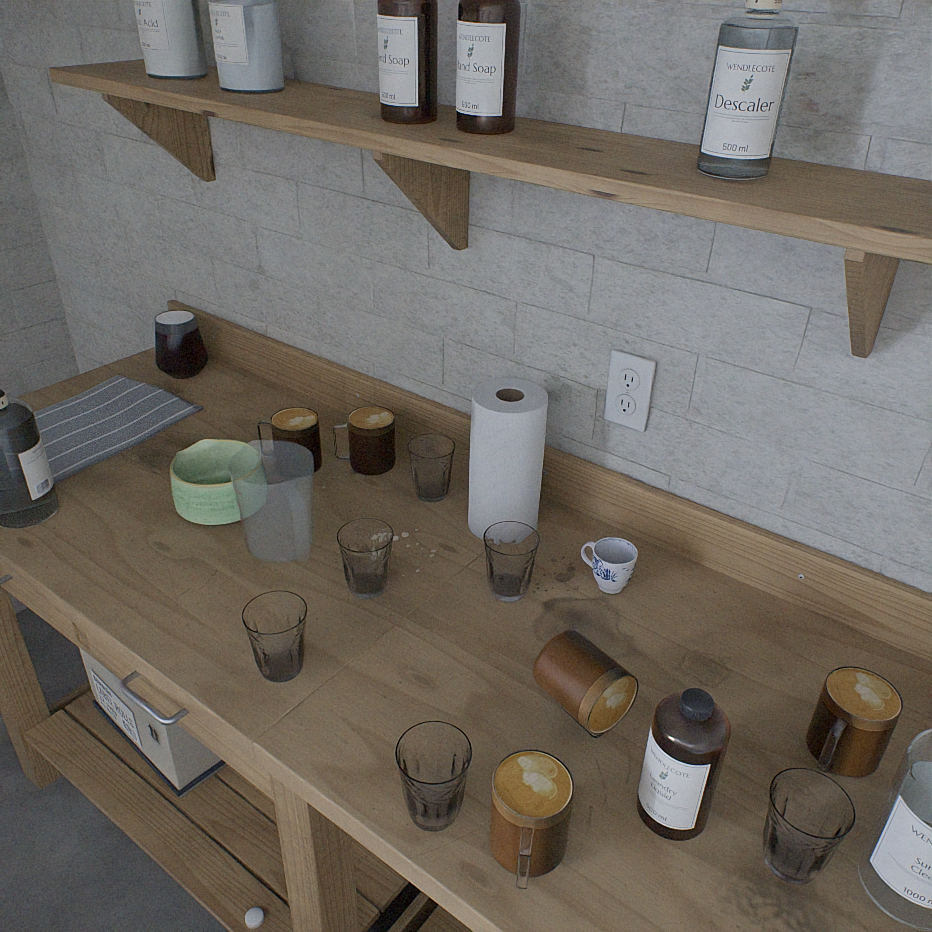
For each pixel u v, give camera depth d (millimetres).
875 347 1000
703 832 886
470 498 1293
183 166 1651
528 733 988
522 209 1217
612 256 1165
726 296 1084
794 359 1065
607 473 1302
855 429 1055
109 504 1356
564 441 1351
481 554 1272
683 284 1113
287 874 1188
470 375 1415
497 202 1239
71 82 1378
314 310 1592
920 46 853
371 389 1554
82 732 1827
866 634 1142
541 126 1097
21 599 1427
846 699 922
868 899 830
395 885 1551
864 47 882
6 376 2140
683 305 1125
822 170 921
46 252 2113
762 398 1113
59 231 2044
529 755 847
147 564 1232
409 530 1316
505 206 1233
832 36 895
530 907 813
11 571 1247
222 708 1009
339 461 1481
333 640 1109
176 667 1063
